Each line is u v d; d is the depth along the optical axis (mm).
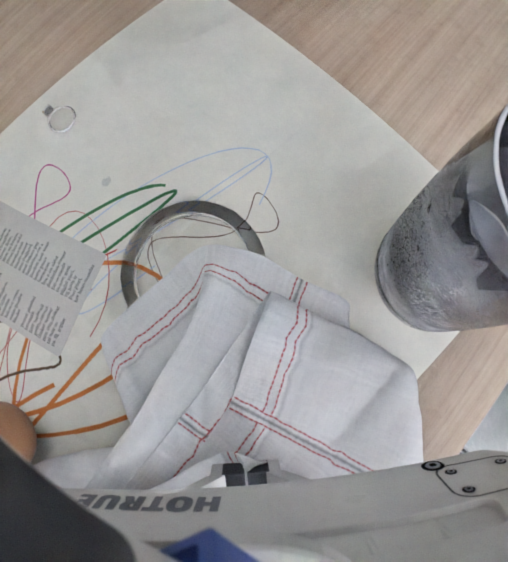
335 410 202
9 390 224
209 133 249
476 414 213
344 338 206
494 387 216
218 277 208
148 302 222
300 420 205
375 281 229
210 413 200
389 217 236
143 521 112
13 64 269
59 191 246
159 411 193
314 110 250
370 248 233
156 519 113
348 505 114
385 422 192
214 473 170
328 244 234
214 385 200
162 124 252
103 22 271
